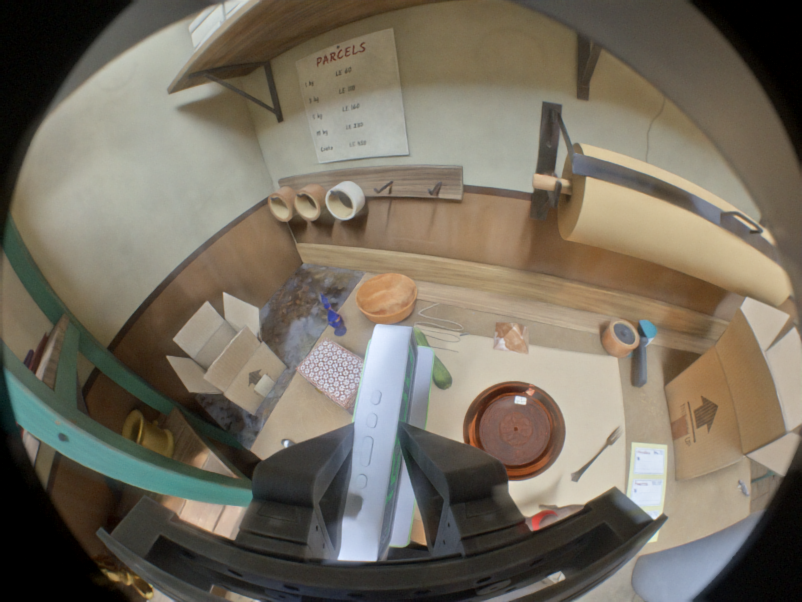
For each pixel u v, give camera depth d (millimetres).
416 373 178
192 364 426
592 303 564
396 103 401
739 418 112
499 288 661
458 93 355
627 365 449
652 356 444
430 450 77
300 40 289
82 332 175
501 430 413
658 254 245
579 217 270
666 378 389
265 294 770
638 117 231
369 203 632
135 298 331
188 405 488
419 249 693
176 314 454
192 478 183
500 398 462
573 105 286
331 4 171
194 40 164
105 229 222
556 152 365
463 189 515
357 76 367
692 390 269
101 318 240
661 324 489
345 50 319
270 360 511
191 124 339
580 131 317
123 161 211
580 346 518
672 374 389
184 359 424
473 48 272
